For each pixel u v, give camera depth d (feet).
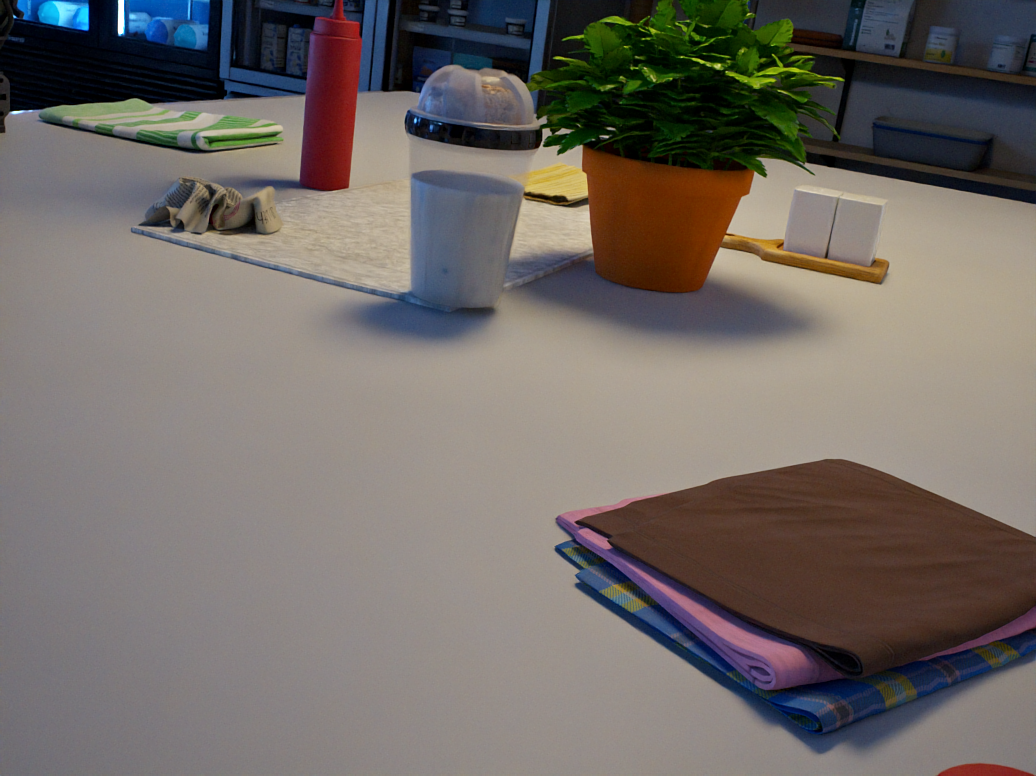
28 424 1.983
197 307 2.711
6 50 17.621
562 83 3.178
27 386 2.140
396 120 6.185
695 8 3.147
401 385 2.389
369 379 2.399
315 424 2.139
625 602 1.637
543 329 2.891
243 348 2.483
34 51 17.348
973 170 14.321
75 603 1.488
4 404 2.050
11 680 1.324
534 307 3.070
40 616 1.451
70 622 1.447
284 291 2.922
